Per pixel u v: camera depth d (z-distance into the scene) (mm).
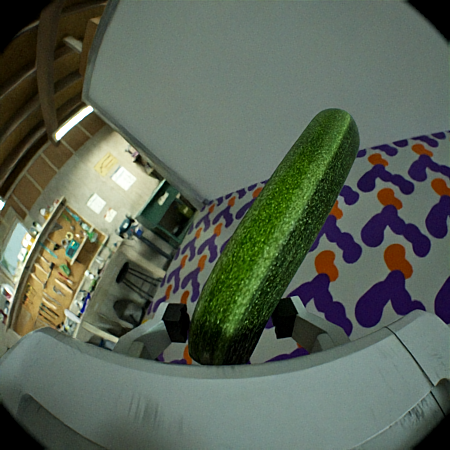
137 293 2335
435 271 147
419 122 232
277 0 157
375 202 316
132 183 2666
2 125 525
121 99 572
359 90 286
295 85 365
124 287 2408
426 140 237
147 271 2706
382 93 251
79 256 1976
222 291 78
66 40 448
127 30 272
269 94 421
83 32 621
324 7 130
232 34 283
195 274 660
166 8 210
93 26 251
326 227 389
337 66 263
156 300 750
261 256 76
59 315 1574
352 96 311
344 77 279
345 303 258
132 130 733
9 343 705
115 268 1810
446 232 150
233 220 709
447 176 168
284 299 90
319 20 171
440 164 189
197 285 607
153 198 2310
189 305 566
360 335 202
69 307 1723
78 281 1908
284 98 414
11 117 609
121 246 1888
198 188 960
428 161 223
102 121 2274
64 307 1665
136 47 343
